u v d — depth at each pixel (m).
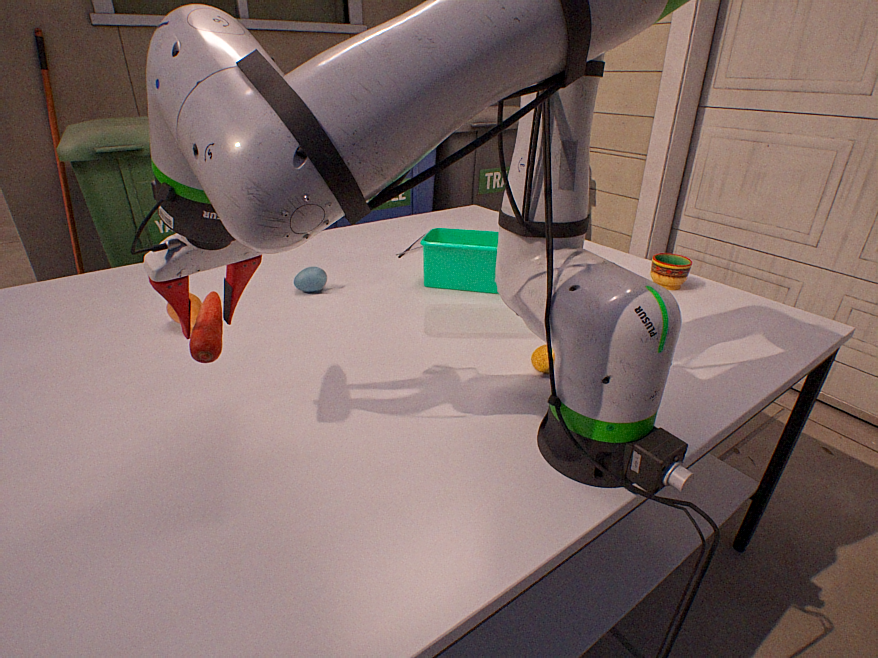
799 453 1.658
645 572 1.011
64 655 0.410
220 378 0.806
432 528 0.539
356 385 0.790
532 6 0.327
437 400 0.755
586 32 0.345
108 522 0.540
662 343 0.512
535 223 0.623
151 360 0.856
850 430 1.766
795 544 1.325
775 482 1.174
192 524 0.540
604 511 0.560
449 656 0.861
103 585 0.471
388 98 0.317
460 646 0.877
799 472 1.576
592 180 2.394
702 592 1.203
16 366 0.834
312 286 1.104
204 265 0.531
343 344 0.912
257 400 0.752
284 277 1.216
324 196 0.330
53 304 1.069
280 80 0.315
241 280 0.600
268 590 0.470
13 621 0.434
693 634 1.108
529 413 0.726
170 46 0.352
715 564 1.274
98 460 0.629
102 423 0.697
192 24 0.358
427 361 0.858
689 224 2.191
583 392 0.558
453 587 0.475
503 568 0.494
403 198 1.935
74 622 0.436
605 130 2.255
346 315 1.022
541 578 0.538
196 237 0.467
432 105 0.332
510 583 0.479
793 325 0.990
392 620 0.445
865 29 1.503
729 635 1.104
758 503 1.230
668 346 0.521
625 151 2.197
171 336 0.936
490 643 0.882
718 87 1.929
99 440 0.664
